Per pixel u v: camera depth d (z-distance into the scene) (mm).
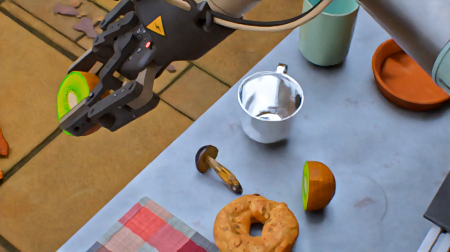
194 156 998
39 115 2116
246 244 890
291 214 923
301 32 1069
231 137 1018
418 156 1012
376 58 1079
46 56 2243
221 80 2224
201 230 935
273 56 1104
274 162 998
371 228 946
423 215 918
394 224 950
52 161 2030
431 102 1035
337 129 1033
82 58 727
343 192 975
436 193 935
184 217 945
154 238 923
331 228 944
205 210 952
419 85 1074
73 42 2283
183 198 961
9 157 2030
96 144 2068
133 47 656
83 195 1973
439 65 579
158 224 934
